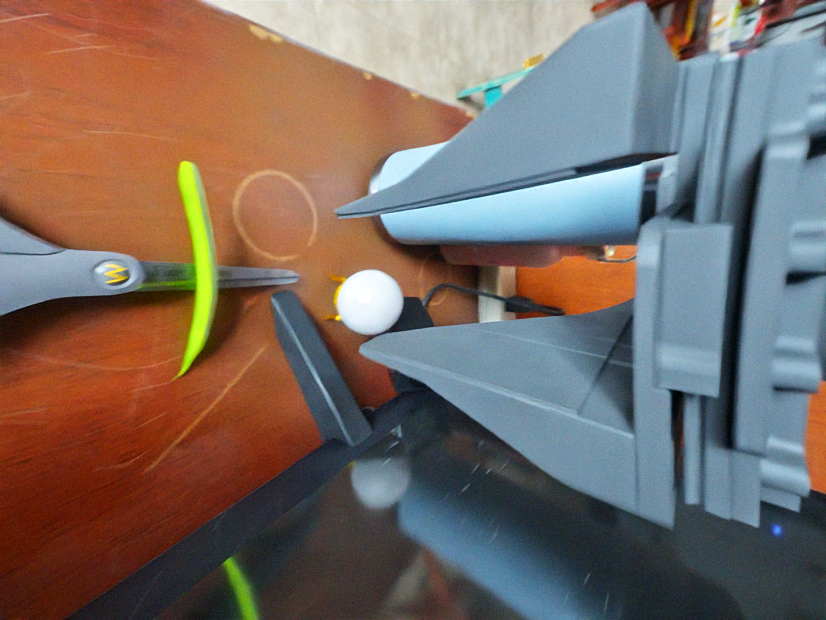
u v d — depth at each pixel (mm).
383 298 252
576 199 207
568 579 142
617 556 151
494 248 362
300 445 284
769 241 56
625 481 78
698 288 63
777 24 3908
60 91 172
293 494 188
